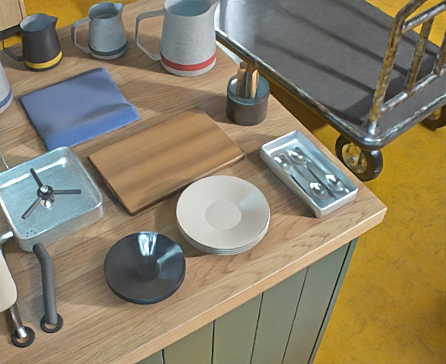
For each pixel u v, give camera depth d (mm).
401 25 1718
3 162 1070
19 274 924
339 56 2294
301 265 977
